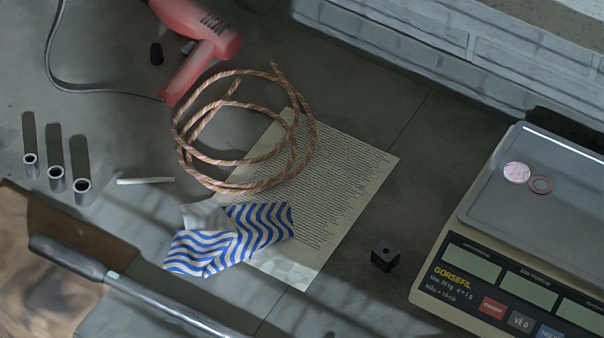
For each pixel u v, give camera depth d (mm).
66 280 2006
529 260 1948
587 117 2117
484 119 2227
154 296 1965
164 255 2043
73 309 1972
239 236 2052
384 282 2024
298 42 2323
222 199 2108
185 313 1951
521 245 1945
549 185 2014
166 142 2179
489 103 2214
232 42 2257
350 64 2294
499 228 1966
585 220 1979
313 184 2131
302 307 1993
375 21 2240
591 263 1932
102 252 2041
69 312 1967
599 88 2078
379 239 2072
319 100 2243
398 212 2105
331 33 2302
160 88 2250
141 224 2078
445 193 2130
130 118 2208
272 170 2146
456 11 2122
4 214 2078
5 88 2241
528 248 1942
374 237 2074
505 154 2051
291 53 2306
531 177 2022
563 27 1936
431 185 2139
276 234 2054
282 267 2033
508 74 2157
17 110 2212
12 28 2327
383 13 2216
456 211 2000
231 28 2263
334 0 2257
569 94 2115
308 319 1981
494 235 1955
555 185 2018
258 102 2236
